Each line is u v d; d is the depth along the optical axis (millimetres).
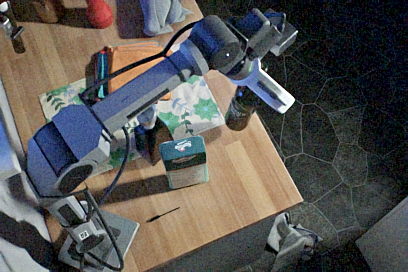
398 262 1574
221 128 1141
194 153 925
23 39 1258
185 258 1218
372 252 1750
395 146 2070
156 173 1099
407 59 2244
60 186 648
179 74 655
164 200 1073
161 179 1093
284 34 787
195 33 665
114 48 1228
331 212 1960
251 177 1090
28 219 943
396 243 1531
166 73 655
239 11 2380
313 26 2333
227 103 1168
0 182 865
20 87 1200
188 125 1145
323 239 1916
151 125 986
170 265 1216
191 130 1139
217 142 1127
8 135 850
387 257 1641
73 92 1189
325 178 2019
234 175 1092
